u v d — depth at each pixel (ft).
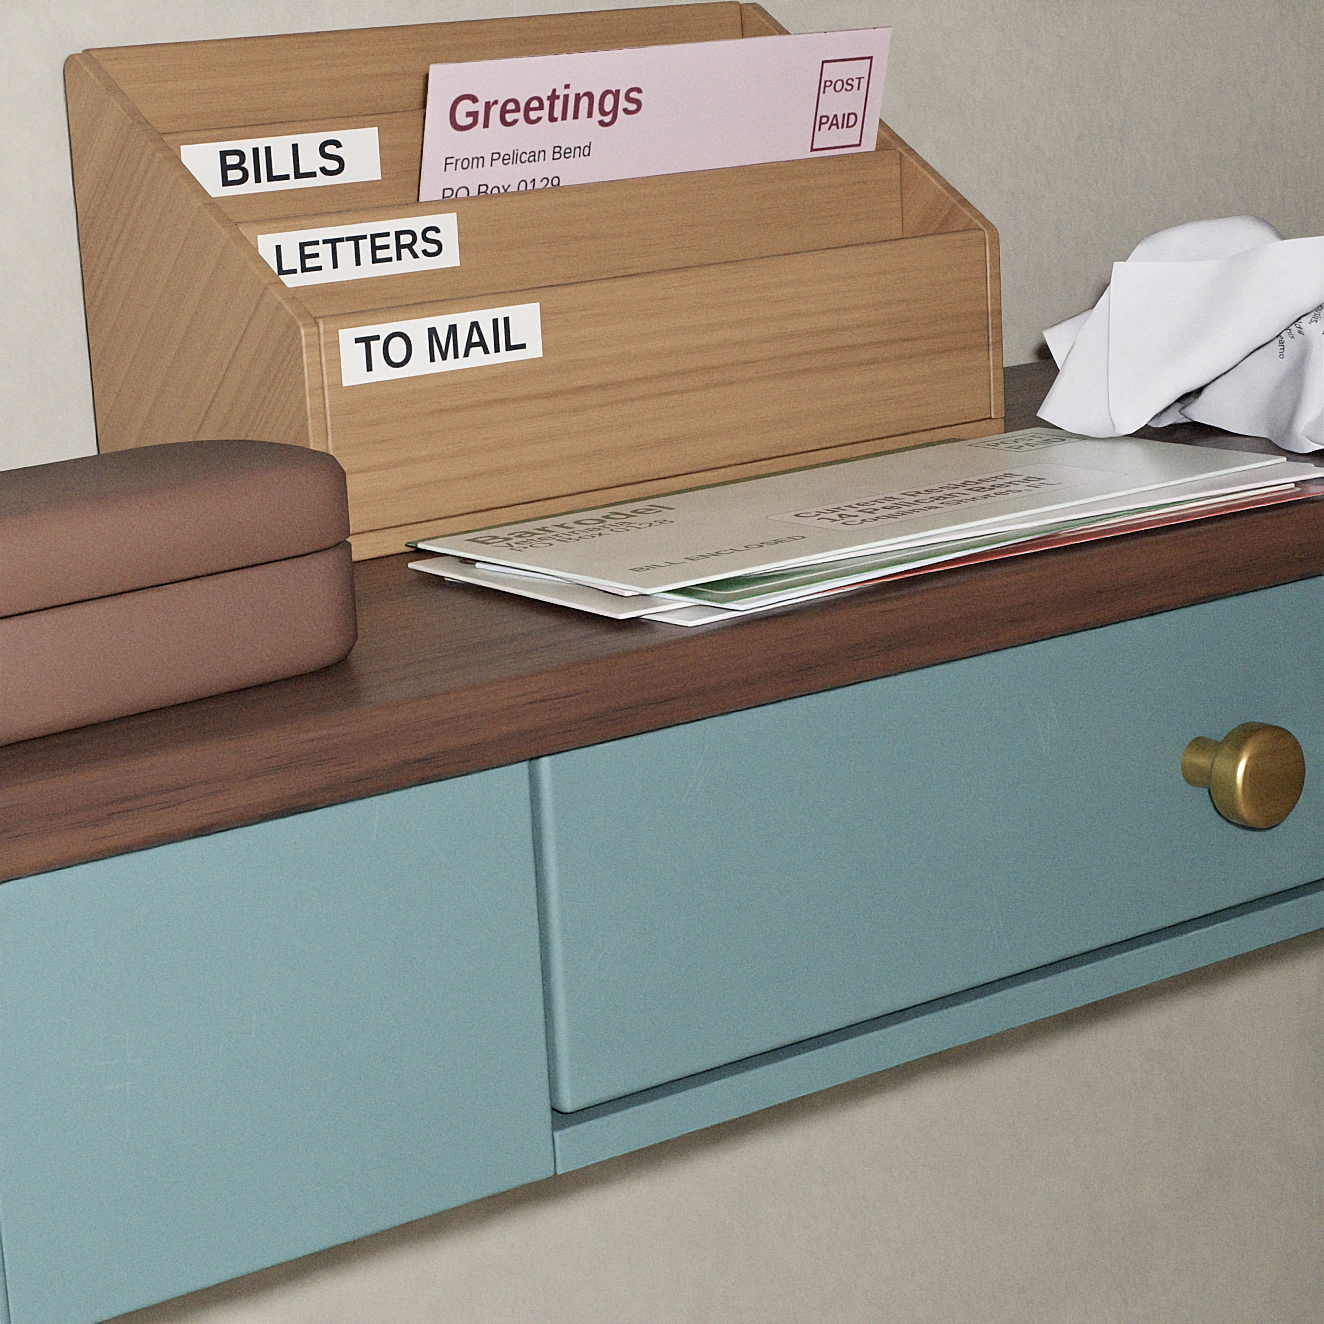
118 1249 2.529
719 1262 4.203
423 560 3.036
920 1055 3.012
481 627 2.794
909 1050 3.003
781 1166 4.244
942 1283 4.450
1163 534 3.038
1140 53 4.346
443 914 2.668
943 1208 4.431
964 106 4.174
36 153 3.417
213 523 2.547
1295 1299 4.900
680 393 3.325
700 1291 4.191
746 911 2.862
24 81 3.397
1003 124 4.218
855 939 2.944
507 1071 2.730
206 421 3.208
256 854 2.553
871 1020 3.006
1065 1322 4.607
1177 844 3.179
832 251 3.424
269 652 2.599
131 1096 2.517
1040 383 4.027
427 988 2.669
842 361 3.453
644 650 2.684
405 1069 2.667
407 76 3.538
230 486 2.560
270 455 2.652
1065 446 3.358
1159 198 4.405
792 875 2.888
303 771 2.494
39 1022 2.460
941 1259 4.442
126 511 2.495
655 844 2.790
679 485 3.341
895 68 4.097
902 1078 4.351
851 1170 4.319
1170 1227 4.711
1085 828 3.100
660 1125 2.838
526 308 3.193
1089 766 3.091
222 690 2.579
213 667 2.564
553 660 2.653
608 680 2.657
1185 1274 4.744
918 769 2.960
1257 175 4.512
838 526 2.989
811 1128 4.266
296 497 2.598
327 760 2.506
